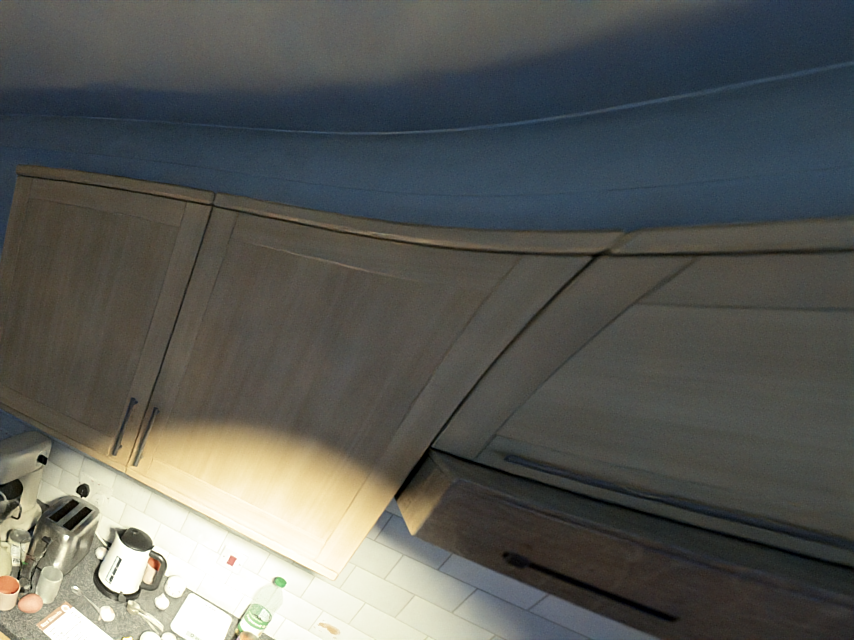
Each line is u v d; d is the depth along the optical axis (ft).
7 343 4.355
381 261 2.419
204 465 3.420
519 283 2.139
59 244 3.751
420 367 2.432
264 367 2.986
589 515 1.922
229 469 3.302
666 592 1.818
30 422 4.400
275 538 3.172
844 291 1.841
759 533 2.027
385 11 1.861
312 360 2.784
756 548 1.984
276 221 2.703
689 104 2.342
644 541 1.803
